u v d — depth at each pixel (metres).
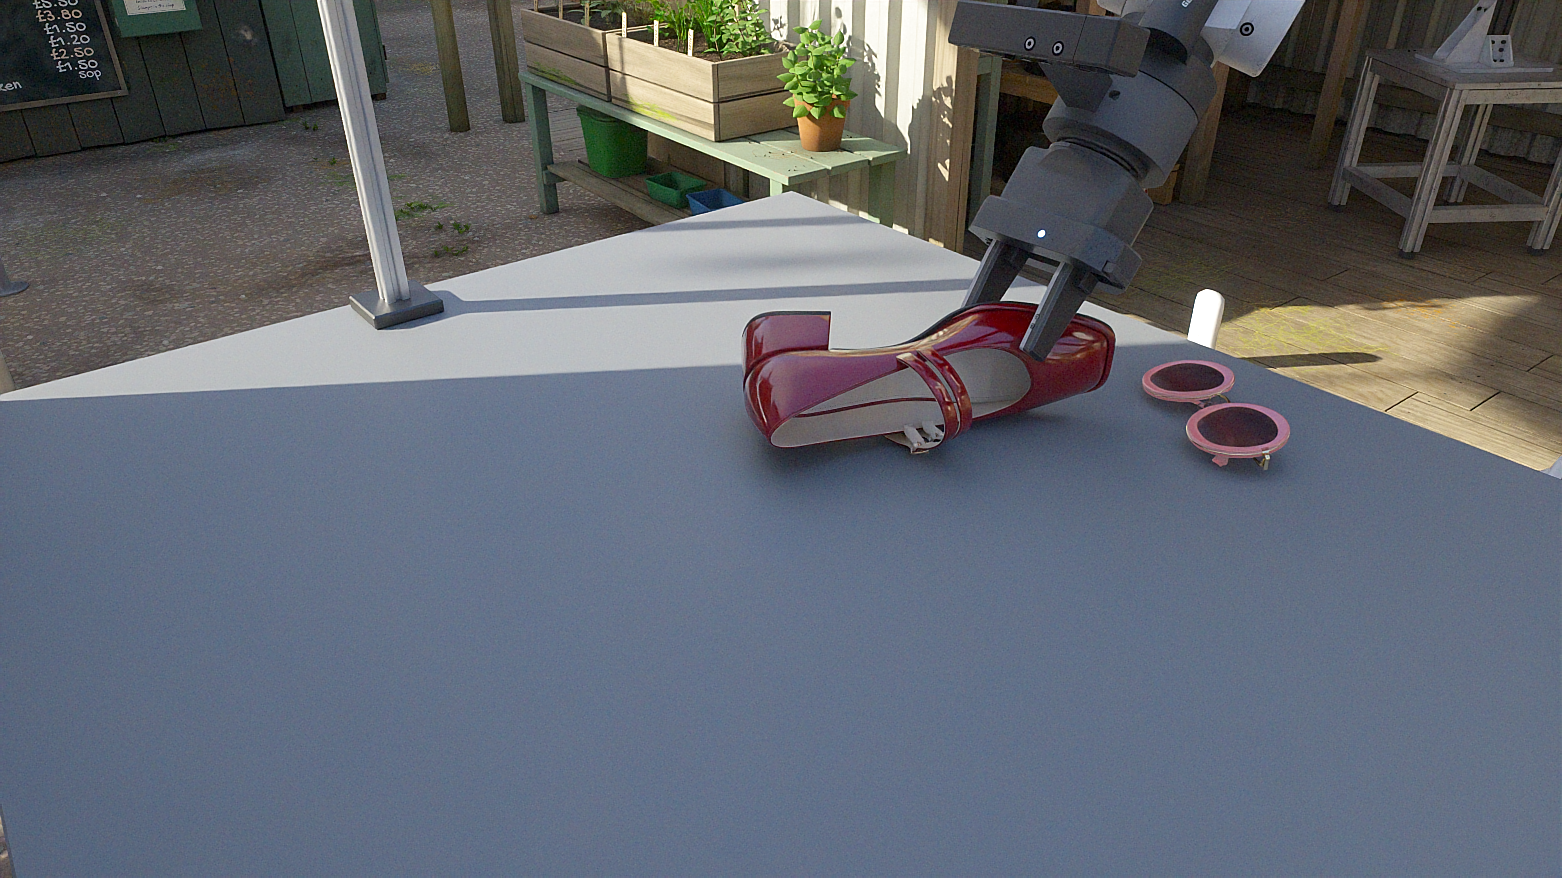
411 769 0.479
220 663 0.540
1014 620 0.563
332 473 0.694
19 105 3.829
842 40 2.247
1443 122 2.767
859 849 0.440
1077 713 0.505
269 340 0.870
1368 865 0.431
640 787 0.469
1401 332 2.552
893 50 2.462
